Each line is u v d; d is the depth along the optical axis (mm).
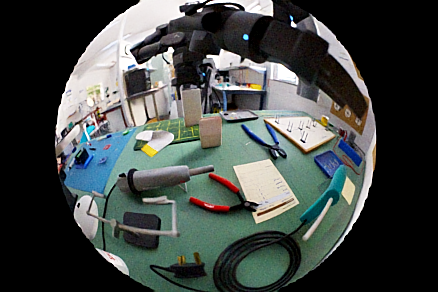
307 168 240
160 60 2048
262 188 211
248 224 151
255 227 144
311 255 54
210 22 82
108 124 856
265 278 52
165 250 104
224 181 221
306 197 170
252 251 103
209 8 81
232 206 175
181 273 58
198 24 83
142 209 164
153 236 113
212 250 114
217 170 261
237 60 2162
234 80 1979
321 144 313
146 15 816
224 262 91
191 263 86
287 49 60
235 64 2318
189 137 380
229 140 366
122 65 1021
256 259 92
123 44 791
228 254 104
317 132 393
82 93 1782
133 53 298
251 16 59
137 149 325
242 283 53
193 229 146
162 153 315
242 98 2431
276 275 51
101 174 213
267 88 1515
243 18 65
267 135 390
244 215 166
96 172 214
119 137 407
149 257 82
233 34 88
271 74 1318
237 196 202
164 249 105
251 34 76
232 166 271
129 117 1519
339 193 68
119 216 133
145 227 123
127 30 1057
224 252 107
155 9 719
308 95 742
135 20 799
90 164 237
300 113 657
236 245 120
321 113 730
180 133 405
